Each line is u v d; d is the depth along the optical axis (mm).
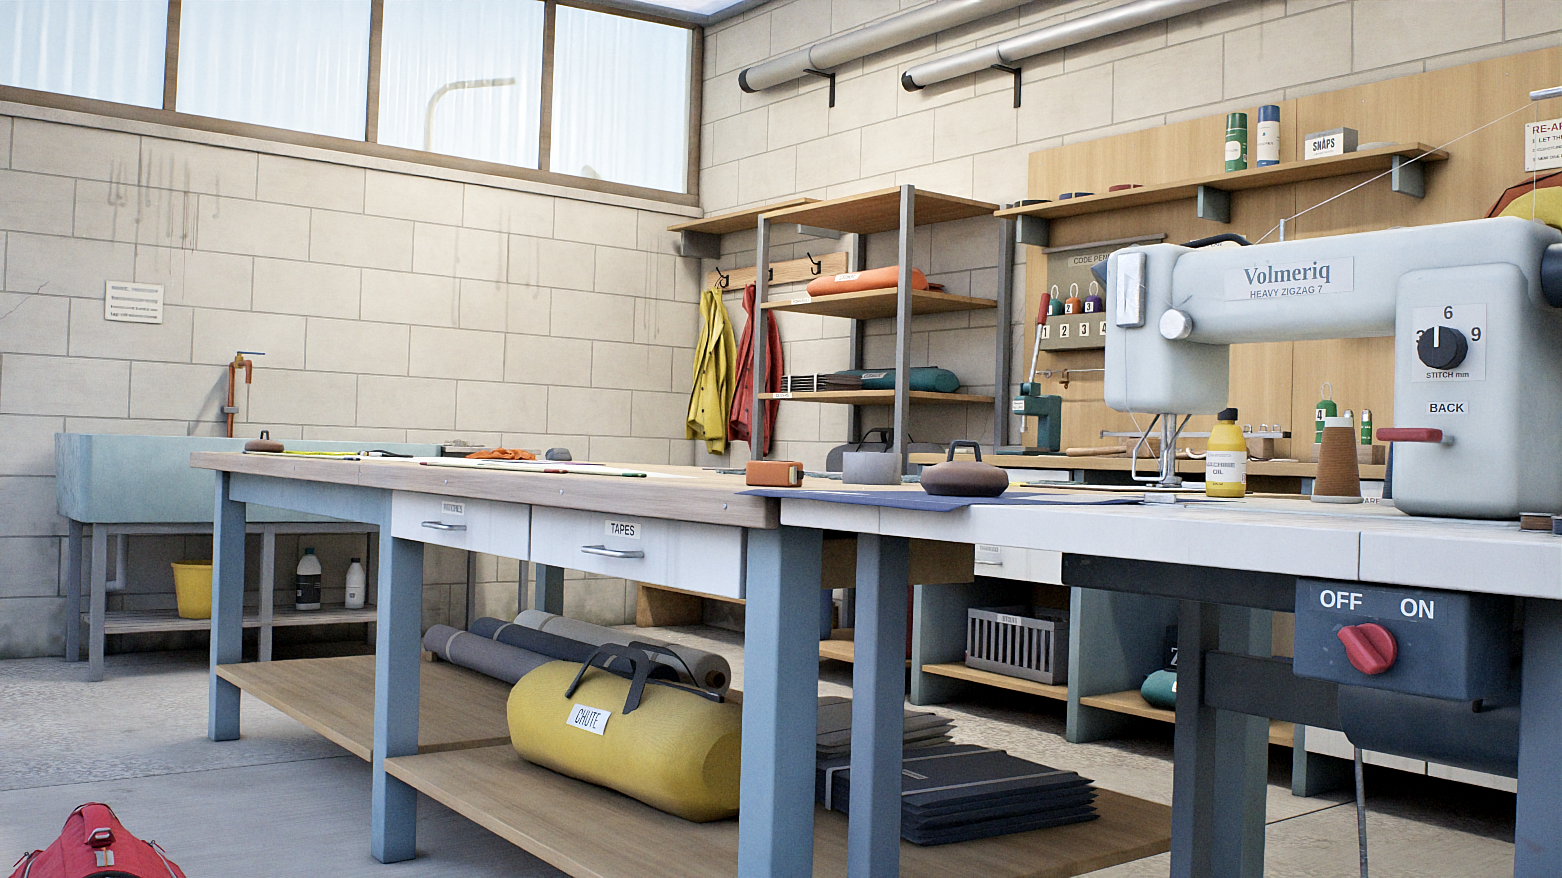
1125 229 4592
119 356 5089
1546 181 3397
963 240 5245
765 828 1664
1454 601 953
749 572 1708
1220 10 4335
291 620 4896
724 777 2264
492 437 6033
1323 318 1353
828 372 5880
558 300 6229
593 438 6345
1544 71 3491
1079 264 4738
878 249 5644
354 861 2673
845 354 5793
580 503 1942
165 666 4841
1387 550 982
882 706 1550
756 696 1688
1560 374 1242
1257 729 2283
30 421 4903
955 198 4895
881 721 1549
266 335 5426
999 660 4418
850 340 5695
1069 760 3792
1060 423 4554
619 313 6426
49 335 4940
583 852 2083
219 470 3707
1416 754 1275
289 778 3310
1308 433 4018
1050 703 4684
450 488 2308
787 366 6116
